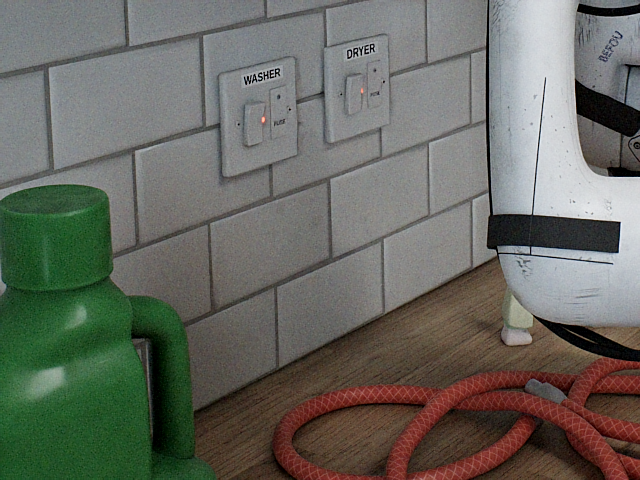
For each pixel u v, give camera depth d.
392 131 1.247
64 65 0.931
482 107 1.370
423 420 0.972
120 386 0.667
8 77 0.894
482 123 1.376
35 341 0.650
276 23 1.106
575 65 0.899
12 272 0.663
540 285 0.682
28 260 0.657
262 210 1.109
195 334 1.055
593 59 0.887
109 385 0.663
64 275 0.659
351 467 0.972
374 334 1.219
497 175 0.706
